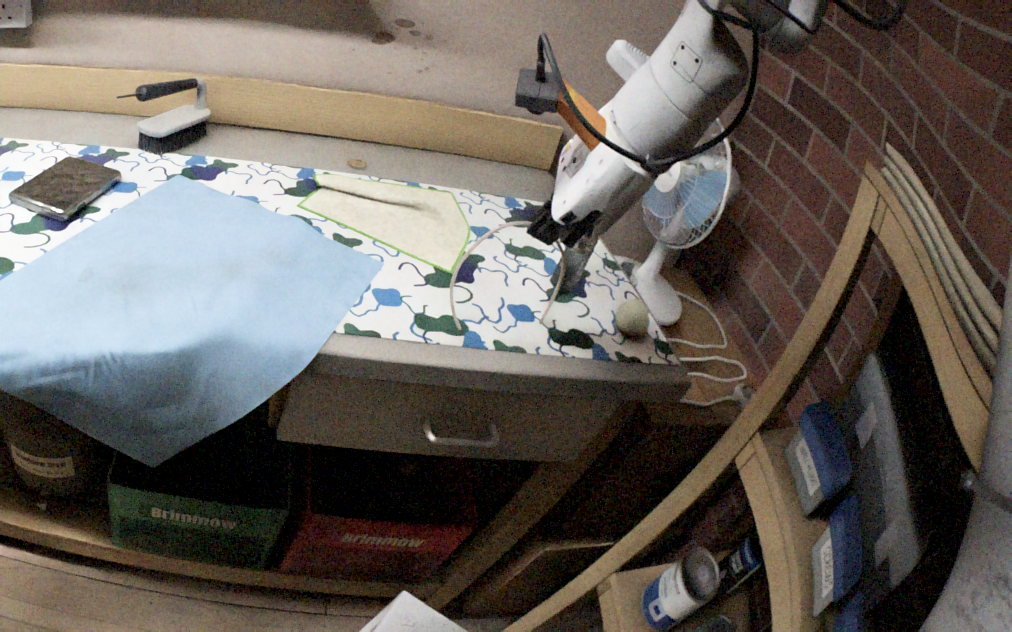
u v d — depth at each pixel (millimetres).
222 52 991
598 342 553
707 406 598
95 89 1064
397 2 867
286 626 1037
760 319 666
